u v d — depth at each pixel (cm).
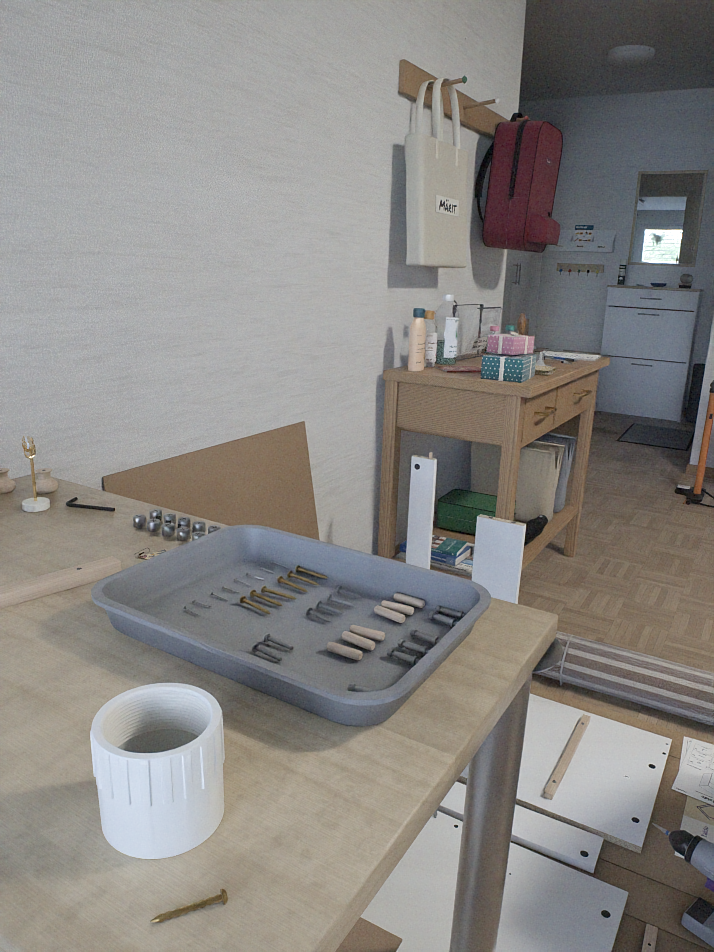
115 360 117.7
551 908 113.2
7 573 69.3
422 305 212.3
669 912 114.3
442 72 198.1
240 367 145.6
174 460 133.2
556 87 514.9
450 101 201.5
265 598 64.4
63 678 52.1
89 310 111.5
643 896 117.5
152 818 35.4
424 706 50.4
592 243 551.6
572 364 222.4
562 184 560.6
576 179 554.1
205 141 126.1
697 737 161.3
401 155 186.5
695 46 406.7
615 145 533.6
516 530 126.7
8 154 95.3
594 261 561.2
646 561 264.1
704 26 373.3
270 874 35.6
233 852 36.9
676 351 521.2
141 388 123.6
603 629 211.4
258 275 145.3
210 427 140.9
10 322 100.2
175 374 130.1
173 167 120.9
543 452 232.5
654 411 544.4
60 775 42.0
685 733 162.8
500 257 260.9
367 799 41.1
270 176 143.1
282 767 43.6
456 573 199.7
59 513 86.6
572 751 150.3
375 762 44.4
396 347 202.7
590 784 142.4
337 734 47.0
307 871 35.9
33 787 40.9
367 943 77.1
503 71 234.9
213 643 51.2
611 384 551.5
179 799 35.7
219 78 126.2
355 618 62.3
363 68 164.4
